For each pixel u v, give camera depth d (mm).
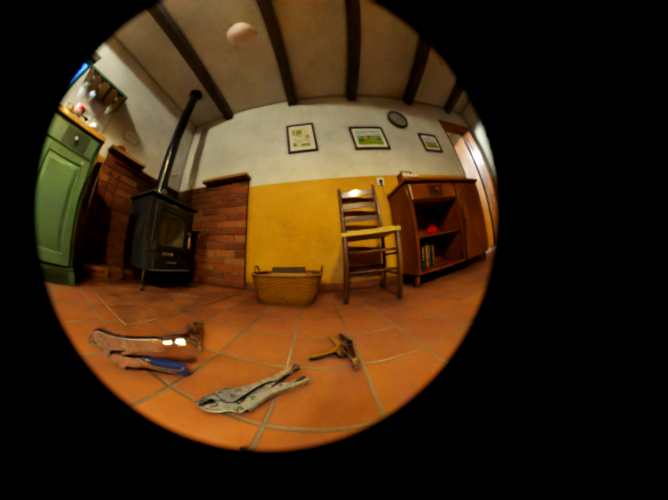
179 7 524
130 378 123
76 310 215
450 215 805
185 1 476
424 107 1315
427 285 679
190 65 1238
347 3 479
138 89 1168
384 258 1013
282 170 1675
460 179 692
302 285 878
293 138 1744
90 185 641
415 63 806
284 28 948
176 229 1412
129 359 157
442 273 799
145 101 1326
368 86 1485
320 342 402
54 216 299
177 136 1486
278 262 1424
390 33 631
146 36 709
